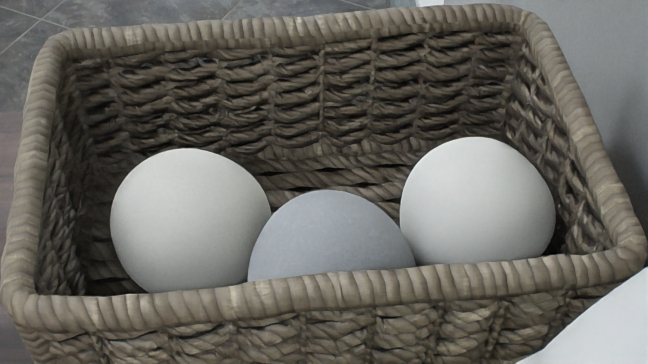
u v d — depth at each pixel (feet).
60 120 1.340
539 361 0.587
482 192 1.242
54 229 1.249
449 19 1.432
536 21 1.425
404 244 1.233
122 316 1.037
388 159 1.585
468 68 1.501
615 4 1.536
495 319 1.148
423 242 1.287
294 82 1.479
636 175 1.483
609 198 1.173
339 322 1.094
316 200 1.221
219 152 1.563
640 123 1.456
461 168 1.264
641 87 1.444
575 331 0.565
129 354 1.088
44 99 1.266
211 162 1.279
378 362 1.170
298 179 1.546
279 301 1.047
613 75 1.568
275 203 1.510
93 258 1.426
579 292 1.120
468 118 1.575
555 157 1.361
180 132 1.530
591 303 1.135
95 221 1.509
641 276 0.552
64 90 1.385
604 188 1.185
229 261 1.253
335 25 1.420
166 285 1.254
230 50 1.427
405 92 1.512
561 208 1.330
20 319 1.029
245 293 1.047
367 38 1.447
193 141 1.527
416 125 1.577
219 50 1.430
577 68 1.759
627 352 0.507
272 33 1.411
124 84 1.441
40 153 1.201
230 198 1.248
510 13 1.443
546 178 1.393
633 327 0.515
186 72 1.440
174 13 7.583
